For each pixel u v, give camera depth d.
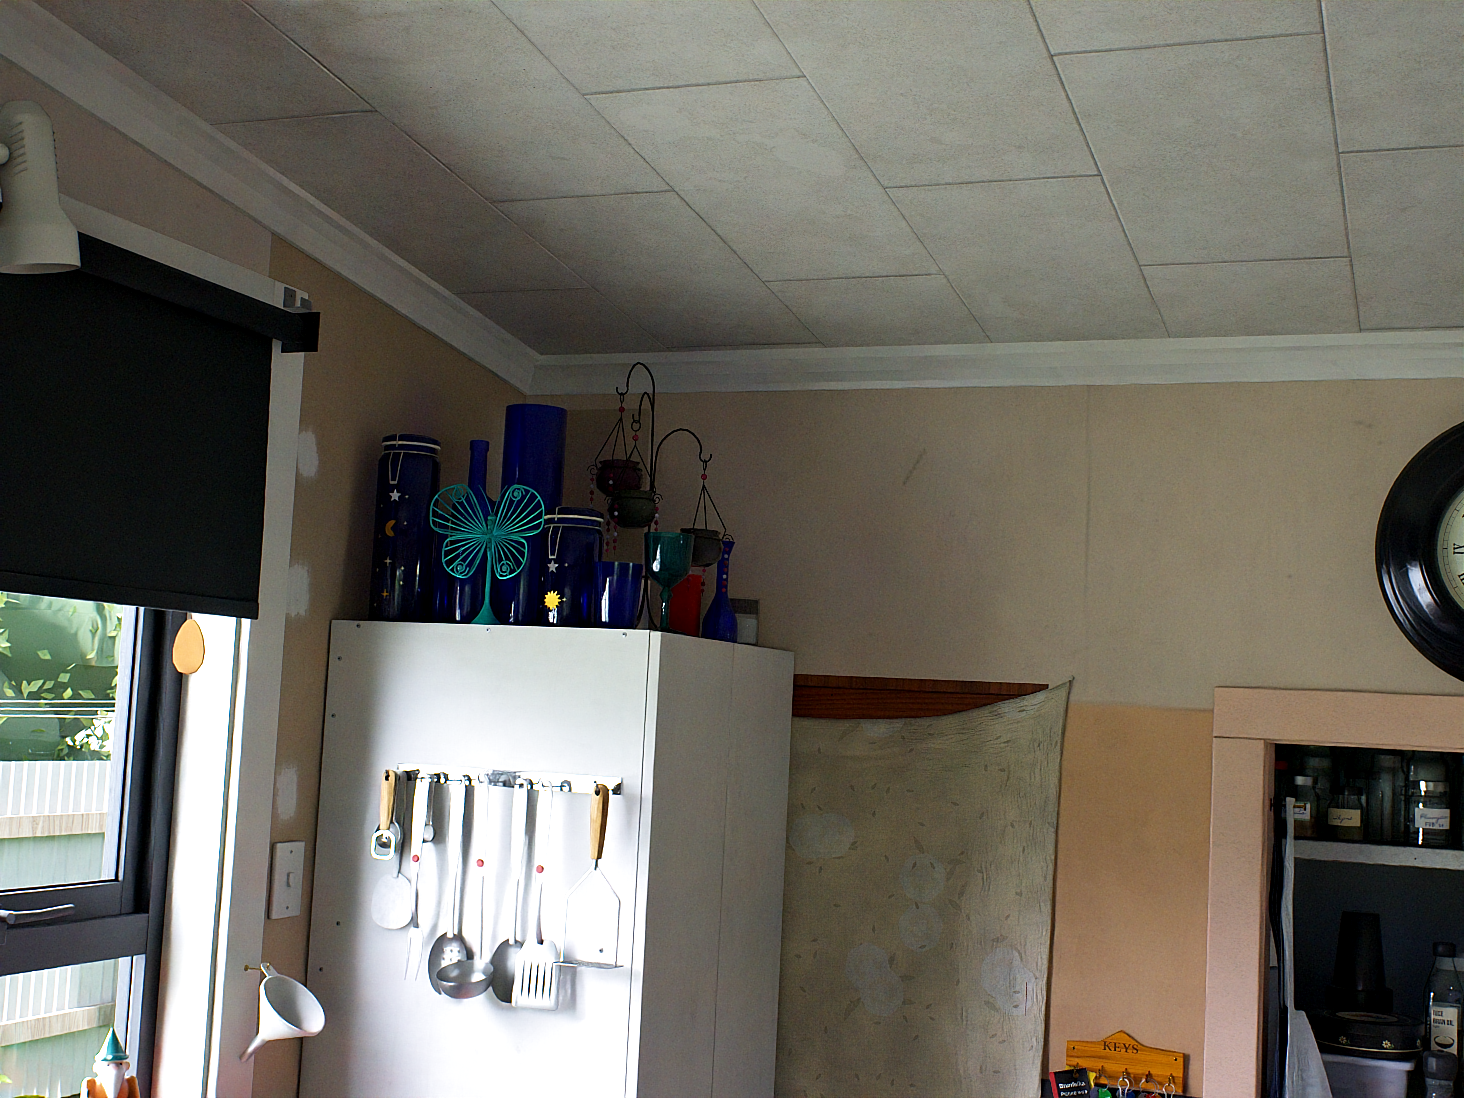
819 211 2.614
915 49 2.108
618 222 2.726
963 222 2.605
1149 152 2.322
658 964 2.694
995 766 3.102
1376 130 2.205
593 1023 2.660
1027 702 3.091
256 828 2.691
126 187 2.433
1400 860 3.038
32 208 2.056
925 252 2.733
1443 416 2.903
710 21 2.087
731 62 2.182
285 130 2.502
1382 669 2.898
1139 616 3.042
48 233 2.053
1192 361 3.024
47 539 2.261
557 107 2.350
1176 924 2.972
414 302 3.073
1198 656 3.002
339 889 2.834
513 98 2.335
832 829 3.213
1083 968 3.018
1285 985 3.270
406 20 2.152
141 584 2.426
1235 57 2.058
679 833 2.761
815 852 3.208
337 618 2.912
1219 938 2.928
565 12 2.097
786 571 3.273
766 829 3.117
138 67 2.346
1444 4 1.906
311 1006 2.682
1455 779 3.585
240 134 2.529
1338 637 2.927
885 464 3.226
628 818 2.673
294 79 2.339
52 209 2.070
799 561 3.266
